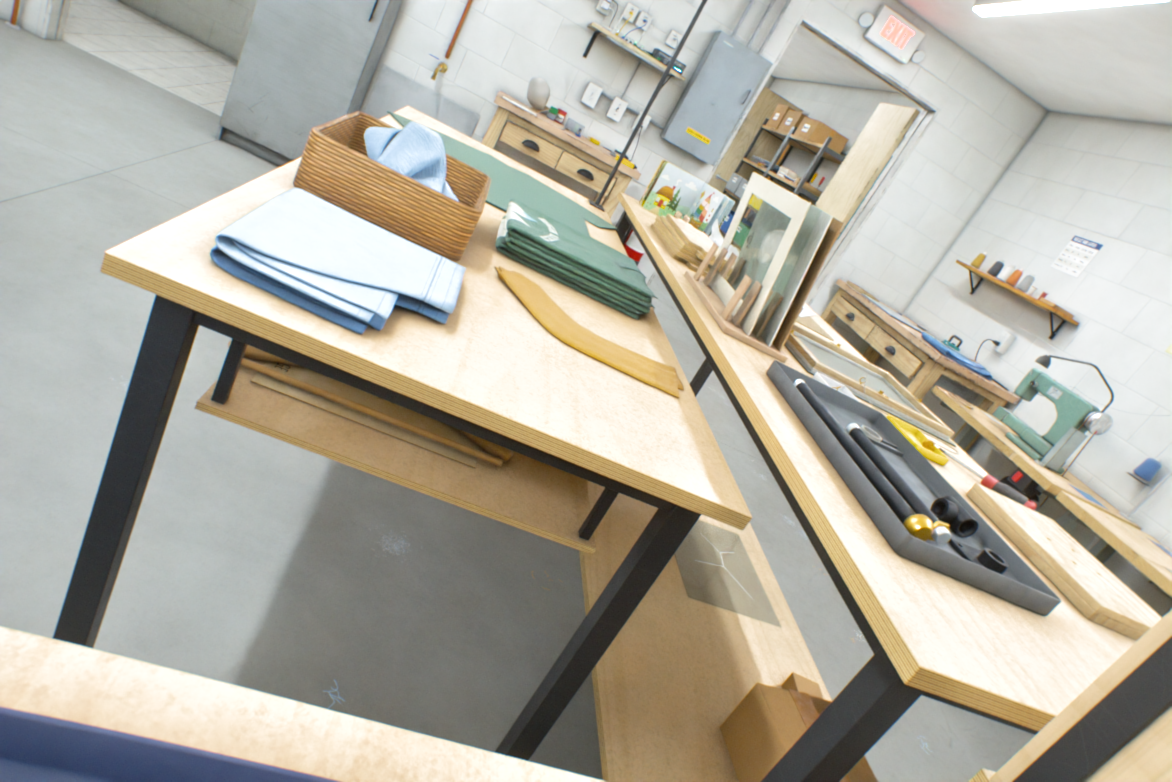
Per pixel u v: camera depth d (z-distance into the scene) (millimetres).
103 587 884
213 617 1315
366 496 1833
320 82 3573
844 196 4909
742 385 1104
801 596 2549
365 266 872
